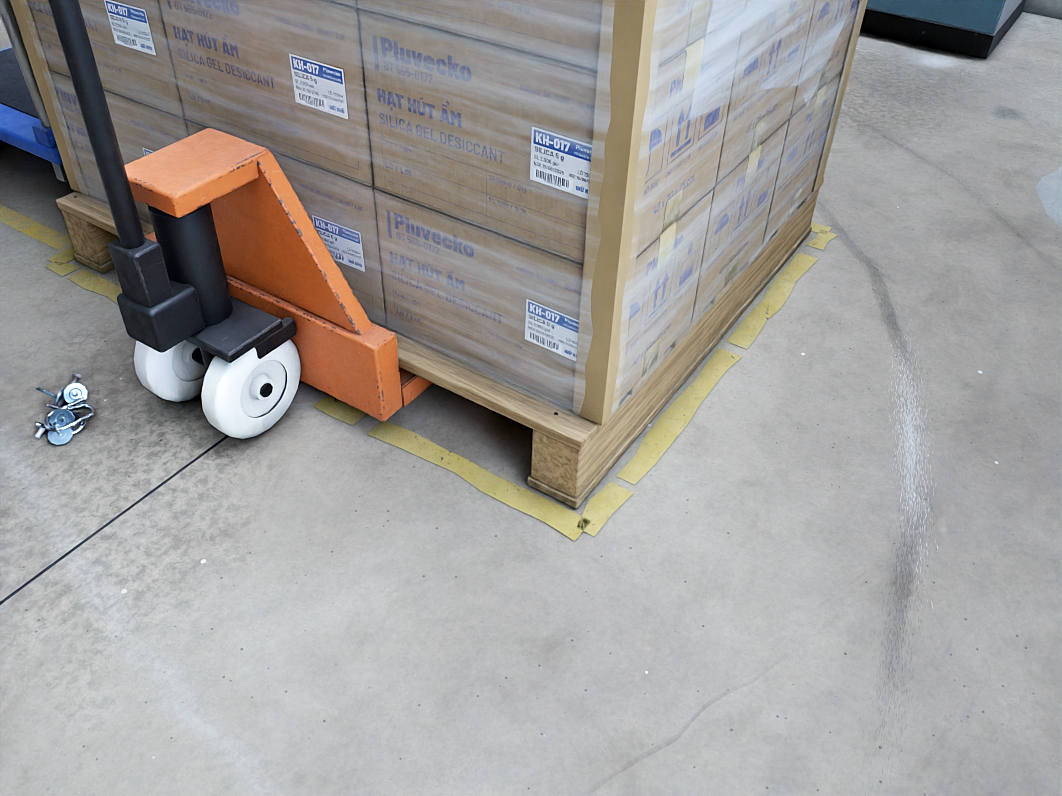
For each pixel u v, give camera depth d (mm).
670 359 1508
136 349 1437
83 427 1483
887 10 2911
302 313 1424
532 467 1390
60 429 1460
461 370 1405
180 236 1277
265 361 1422
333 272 1362
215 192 1253
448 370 1404
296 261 1370
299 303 1425
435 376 1398
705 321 1597
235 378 1372
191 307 1329
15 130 1887
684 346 1547
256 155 1294
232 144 1316
